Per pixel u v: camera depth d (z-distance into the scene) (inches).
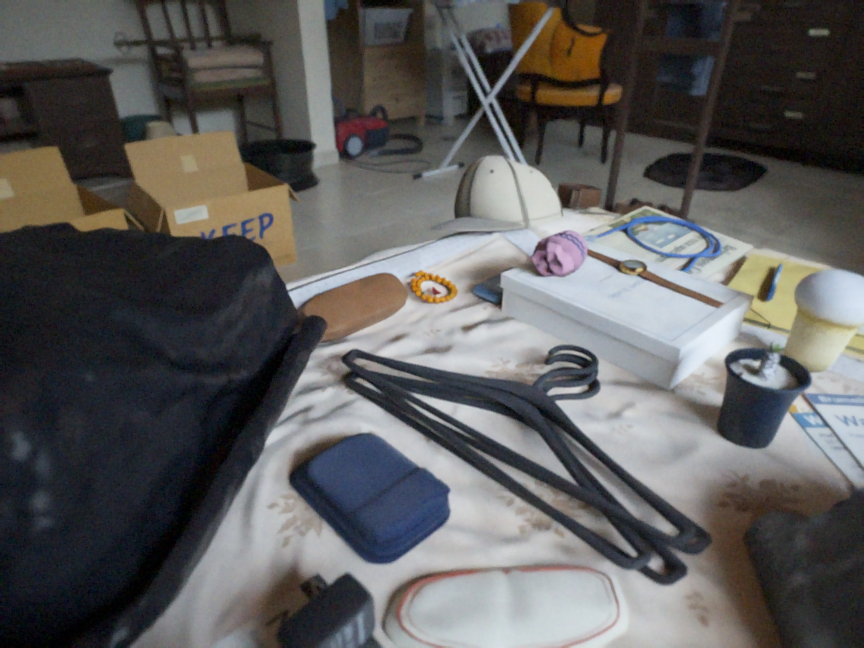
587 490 19.39
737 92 138.82
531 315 30.37
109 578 14.81
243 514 19.56
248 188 91.86
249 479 20.96
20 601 12.94
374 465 19.99
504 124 111.27
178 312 19.42
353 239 93.90
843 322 24.43
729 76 138.64
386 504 18.37
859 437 22.73
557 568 17.49
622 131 93.60
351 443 20.95
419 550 18.31
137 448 16.02
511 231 38.61
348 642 14.89
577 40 117.05
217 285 21.95
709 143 148.20
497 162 36.91
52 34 119.68
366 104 157.75
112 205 70.16
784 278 34.70
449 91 169.23
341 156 141.31
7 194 72.18
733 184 119.59
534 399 23.27
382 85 158.87
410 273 33.87
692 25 84.97
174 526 17.65
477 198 36.89
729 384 22.00
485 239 37.60
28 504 12.88
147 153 82.26
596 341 27.71
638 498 20.18
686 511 19.67
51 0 117.49
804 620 14.91
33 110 109.56
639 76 154.84
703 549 17.77
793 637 15.13
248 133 151.64
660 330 25.64
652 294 28.76
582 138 147.34
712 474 21.19
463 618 15.68
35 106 109.19
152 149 82.59
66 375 14.43
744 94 137.76
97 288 20.37
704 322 26.26
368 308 29.27
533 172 37.30
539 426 22.21
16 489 12.89
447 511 19.12
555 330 29.46
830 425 23.39
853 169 127.83
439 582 16.94
